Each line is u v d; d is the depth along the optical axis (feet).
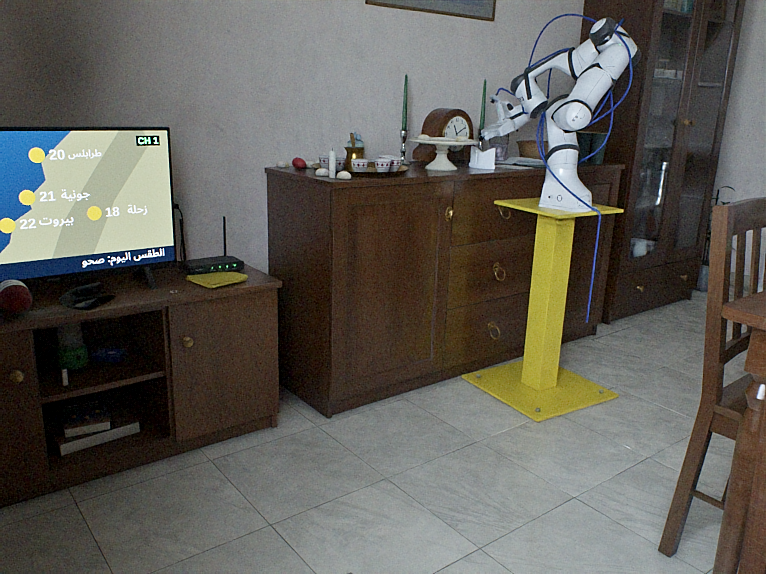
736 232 5.097
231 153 7.858
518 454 7.179
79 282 6.740
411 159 9.568
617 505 6.325
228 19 7.452
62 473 6.235
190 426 6.831
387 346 8.047
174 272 7.227
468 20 9.596
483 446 7.318
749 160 13.668
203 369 6.765
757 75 13.313
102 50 6.739
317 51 8.229
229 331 6.844
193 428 6.859
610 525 6.022
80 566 5.281
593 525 6.014
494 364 9.569
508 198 8.738
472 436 7.526
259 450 7.082
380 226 7.530
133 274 7.004
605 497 6.447
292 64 8.064
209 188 7.795
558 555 5.600
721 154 14.099
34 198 5.950
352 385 7.846
